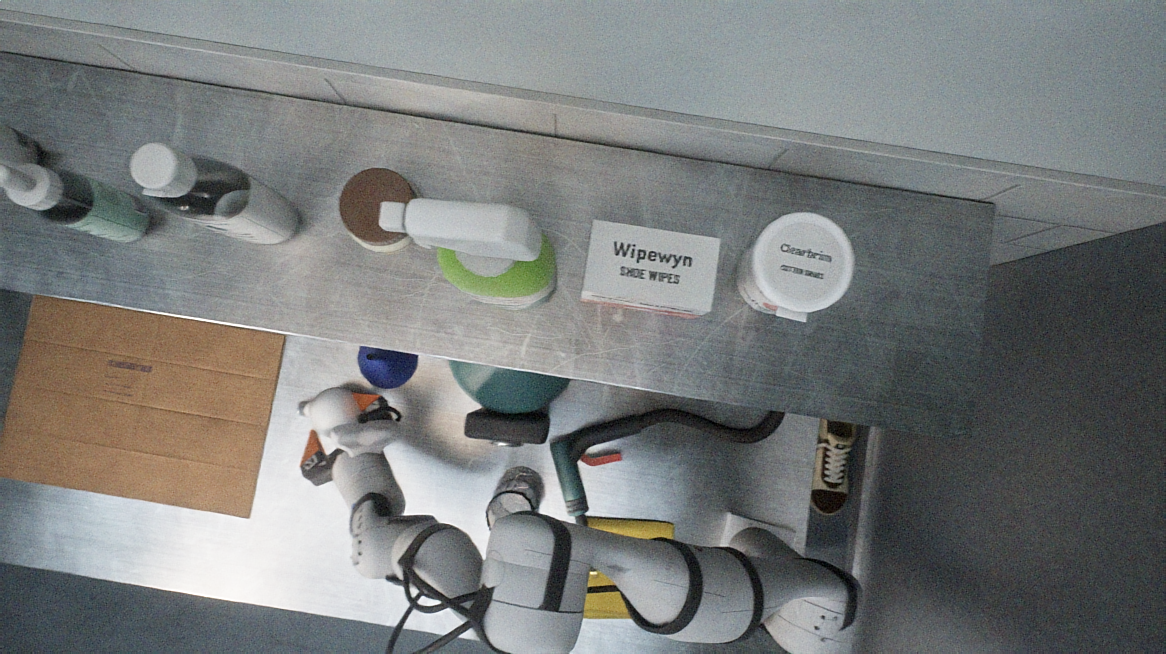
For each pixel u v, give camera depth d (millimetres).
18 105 691
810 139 604
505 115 658
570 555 609
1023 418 819
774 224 584
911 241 679
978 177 620
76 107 691
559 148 687
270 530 1180
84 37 624
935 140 582
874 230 680
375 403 1095
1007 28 409
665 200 683
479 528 1180
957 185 654
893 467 1114
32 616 2034
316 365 1205
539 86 599
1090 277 747
